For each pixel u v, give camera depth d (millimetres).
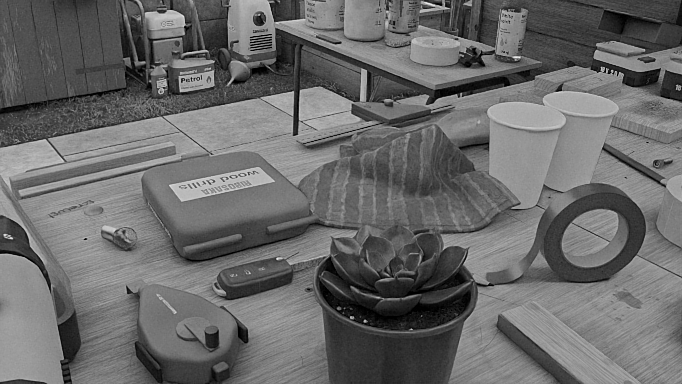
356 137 933
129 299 625
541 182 798
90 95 3699
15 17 3301
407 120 1049
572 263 660
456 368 554
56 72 3516
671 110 1087
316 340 581
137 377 533
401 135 855
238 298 632
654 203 834
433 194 825
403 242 519
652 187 876
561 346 557
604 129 810
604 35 2013
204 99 3743
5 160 2944
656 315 626
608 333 600
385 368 461
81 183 846
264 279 636
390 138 866
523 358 567
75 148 3080
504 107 820
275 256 700
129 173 880
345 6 2077
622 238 659
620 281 676
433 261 468
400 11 2165
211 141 3202
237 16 4014
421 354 457
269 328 593
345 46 2026
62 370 295
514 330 581
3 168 2871
